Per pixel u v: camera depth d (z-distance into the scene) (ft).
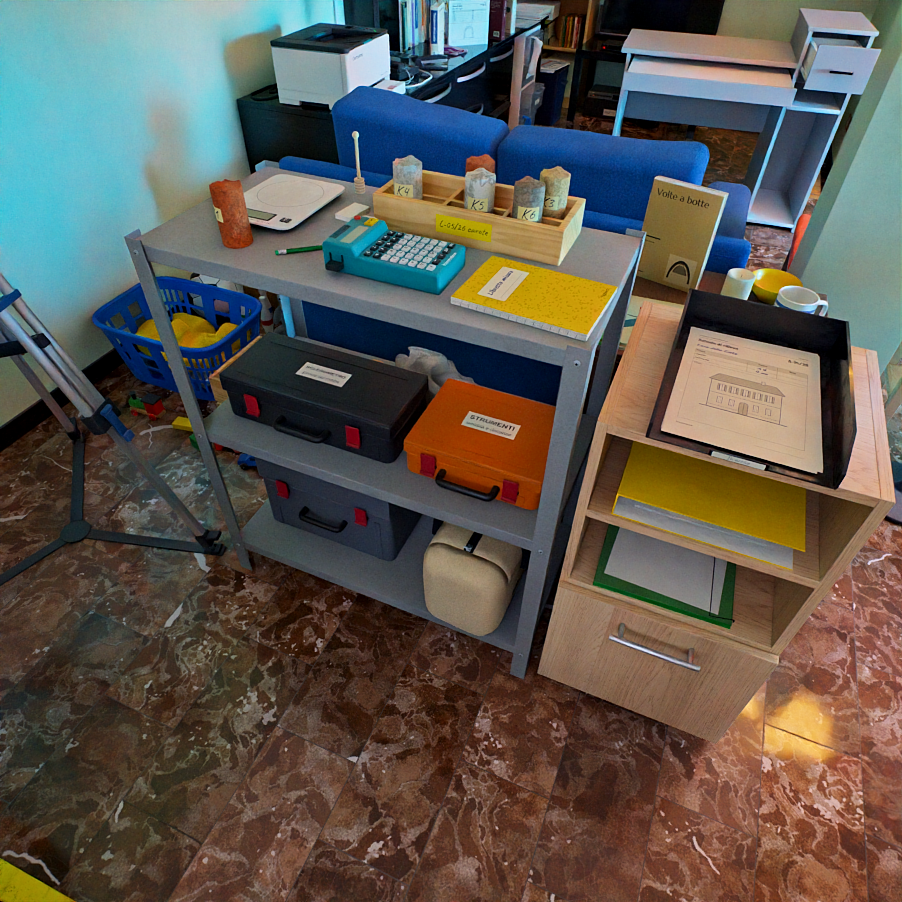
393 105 5.979
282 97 7.953
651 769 4.386
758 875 3.941
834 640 5.142
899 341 5.948
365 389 4.196
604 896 3.845
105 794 4.199
